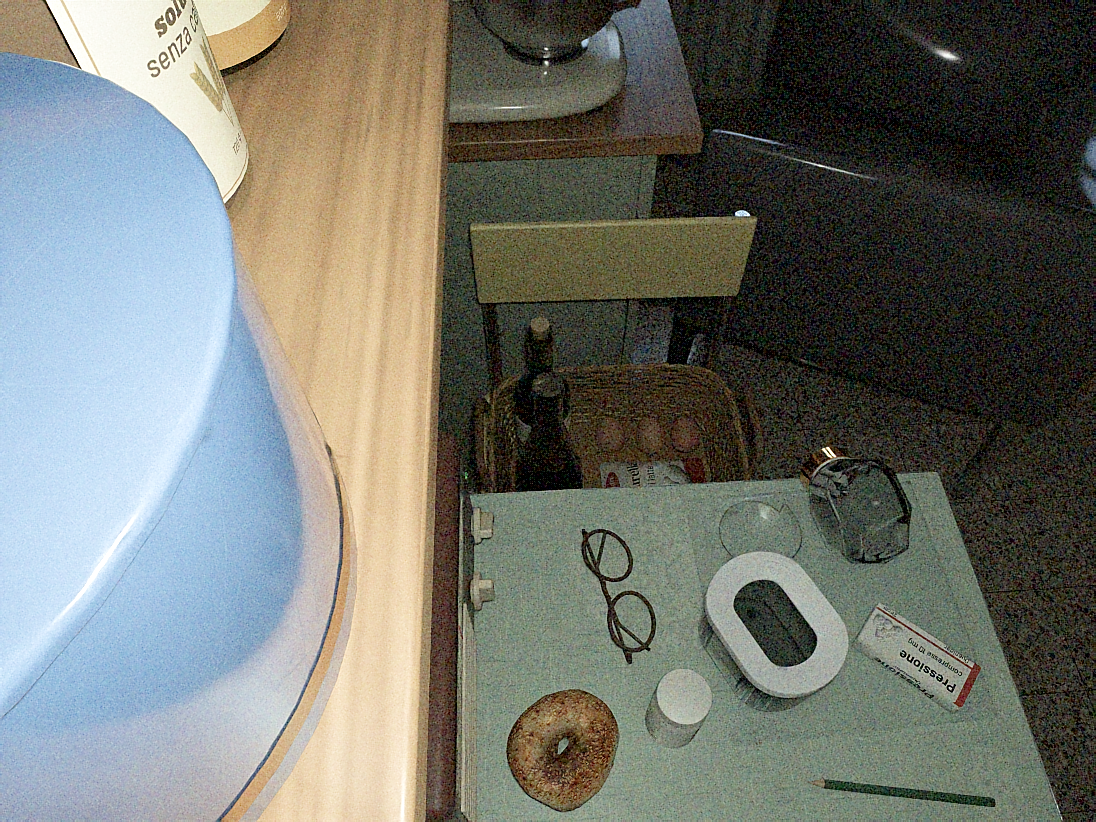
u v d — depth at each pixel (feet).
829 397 5.923
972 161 5.050
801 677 2.049
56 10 0.592
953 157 5.024
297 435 0.481
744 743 2.211
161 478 0.317
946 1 4.807
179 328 0.358
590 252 3.332
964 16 4.782
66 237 0.388
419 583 0.621
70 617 0.286
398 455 0.683
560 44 3.012
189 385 0.341
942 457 5.622
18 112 0.449
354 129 0.937
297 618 0.481
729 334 4.973
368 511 0.652
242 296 0.409
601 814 2.114
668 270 3.437
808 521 2.598
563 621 2.417
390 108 0.960
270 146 0.921
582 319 4.103
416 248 0.824
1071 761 4.466
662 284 3.509
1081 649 4.832
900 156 4.946
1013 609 4.984
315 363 0.740
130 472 0.316
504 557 2.537
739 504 2.556
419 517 0.651
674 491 2.667
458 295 3.905
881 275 4.145
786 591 2.192
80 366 0.343
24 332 0.352
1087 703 4.648
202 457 0.349
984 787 2.138
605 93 3.138
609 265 3.400
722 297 3.605
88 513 0.305
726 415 3.598
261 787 0.499
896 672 2.288
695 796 2.137
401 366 0.737
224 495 0.373
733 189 4.099
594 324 4.140
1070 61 4.680
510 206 3.455
